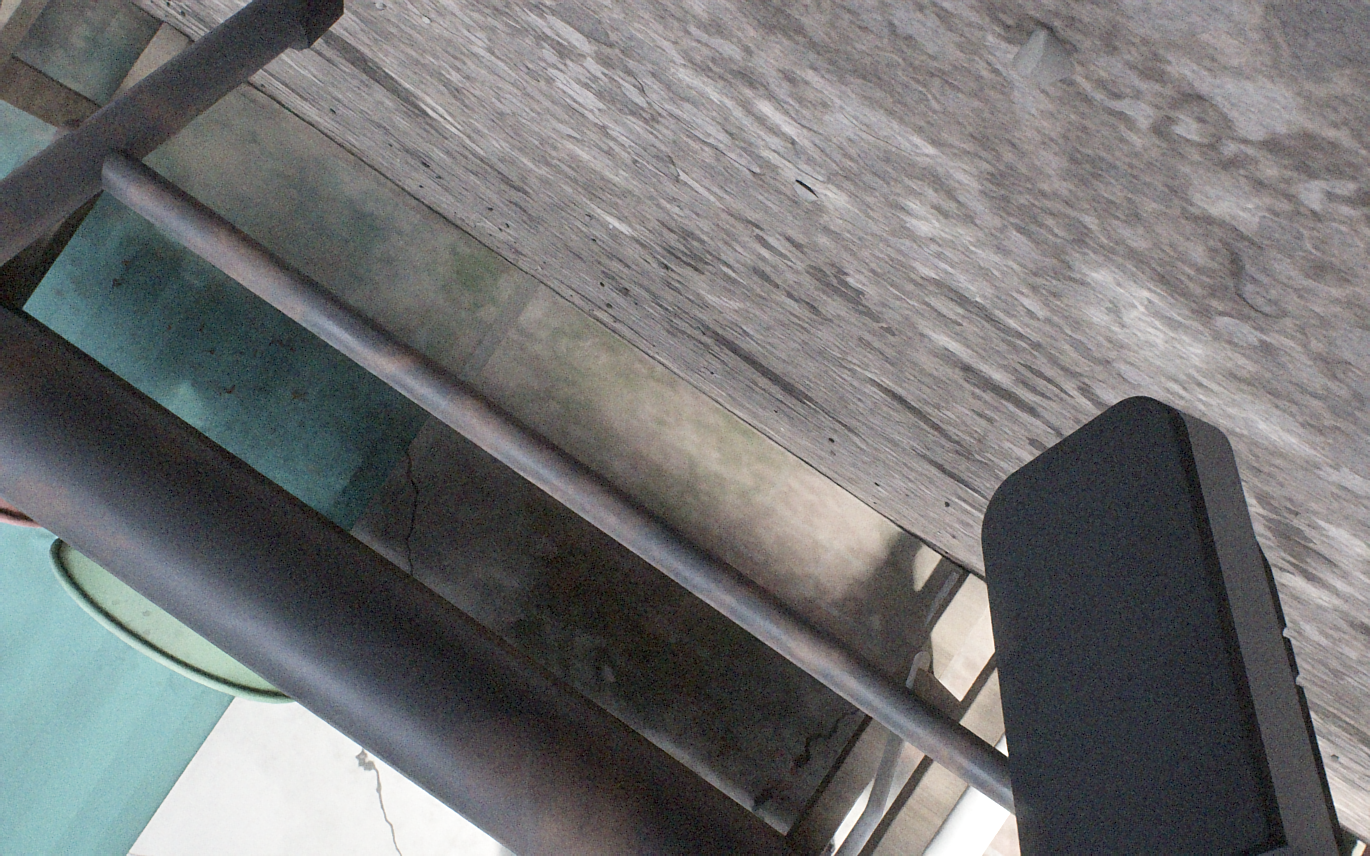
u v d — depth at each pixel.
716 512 1.847
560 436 1.850
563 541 1.848
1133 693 0.097
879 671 0.469
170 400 1.944
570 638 1.844
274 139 1.952
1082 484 0.109
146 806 1.920
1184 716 0.093
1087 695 0.101
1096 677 0.101
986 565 0.117
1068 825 0.099
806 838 1.731
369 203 1.935
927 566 1.840
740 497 1.847
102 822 1.915
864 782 1.733
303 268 1.932
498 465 1.851
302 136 1.869
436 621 0.131
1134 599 0.100
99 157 0.470
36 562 1.931
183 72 0.498
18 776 1.931
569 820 0.125
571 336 1.855
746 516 1.846
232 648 0.128
